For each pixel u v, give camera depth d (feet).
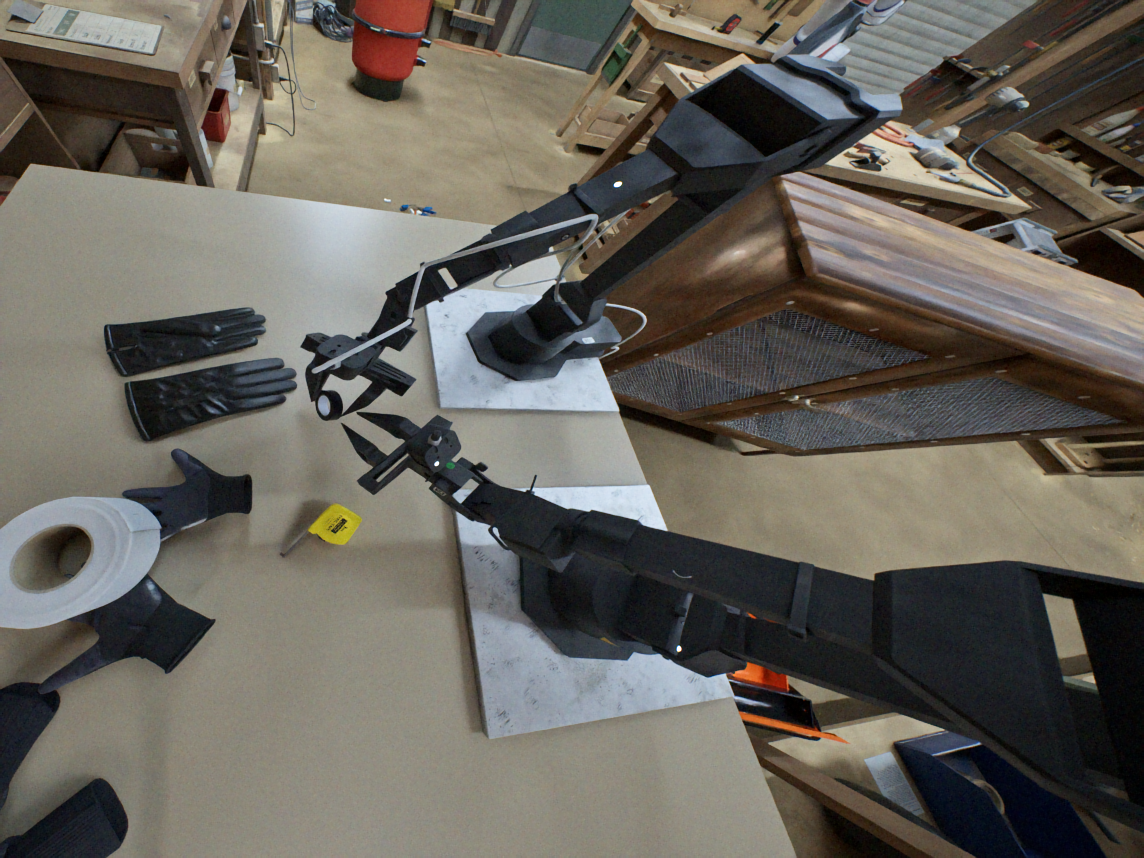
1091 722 0.470
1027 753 0.361
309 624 1.314
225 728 1.142
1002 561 0.470
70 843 0.934
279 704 1.194
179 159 4.667
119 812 1.014
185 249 2.041
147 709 1.129
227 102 5.288
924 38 11.529
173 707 1.142
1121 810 0.320
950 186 5.005
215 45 3.773
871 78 12.608
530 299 2.334
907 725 3.622
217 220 2.197
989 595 0.450
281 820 1.071
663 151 0.817
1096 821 3.326
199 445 1.542
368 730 1.205
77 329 1.688
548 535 0.871
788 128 0.715
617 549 0.771
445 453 1.013
